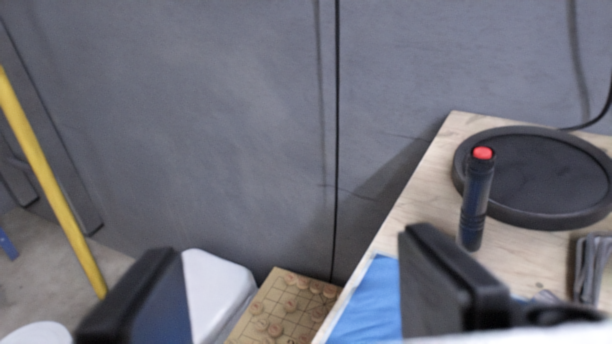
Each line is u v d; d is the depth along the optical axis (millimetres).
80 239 1187
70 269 1715
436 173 588
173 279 93
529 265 458
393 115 779
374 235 976
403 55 708
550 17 578
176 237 1444
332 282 1155
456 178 550
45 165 1058
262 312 1065
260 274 1313
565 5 563
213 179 1158
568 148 574
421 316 90
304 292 1098
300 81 838
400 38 694
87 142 1380
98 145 1356
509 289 67
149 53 1004
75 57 1155
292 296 1092
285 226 1119
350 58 758
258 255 1259
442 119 737
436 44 672
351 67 767
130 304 73
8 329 1524
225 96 961
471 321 69
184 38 924
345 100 812
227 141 1043
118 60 1074
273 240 1180
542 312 66
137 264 90
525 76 635
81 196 1552
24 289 1659
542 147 582
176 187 1271
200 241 1380
